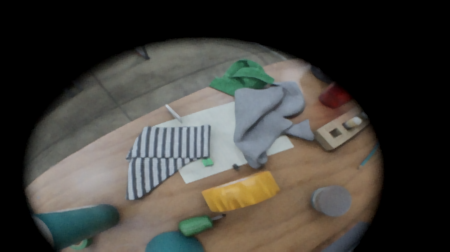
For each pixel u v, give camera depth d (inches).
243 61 12.61
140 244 11.01
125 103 46.49
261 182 7.51
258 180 7.49
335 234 11.12
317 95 12.86
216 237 11.13
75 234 6.67
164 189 11.60
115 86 47.50
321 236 11.11
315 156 12.01
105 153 11.97
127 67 48.78
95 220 8.46
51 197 11.44
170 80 47.74
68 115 46.04
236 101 11.88
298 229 11.20
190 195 11.55
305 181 11.72
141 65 48.85
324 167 11.89
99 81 47.95
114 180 11.68
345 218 11.30
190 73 48.18
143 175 11.30
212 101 12.63
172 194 11.55
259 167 11.46
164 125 12.28
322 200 10.18
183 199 11.50
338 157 12.02
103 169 11.79
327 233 11.14
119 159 11.91
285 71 13.22
